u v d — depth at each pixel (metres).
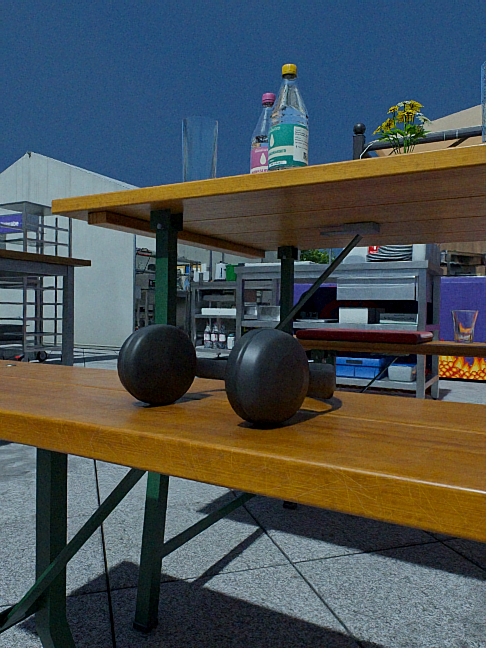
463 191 0.746
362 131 4.582
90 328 7.144
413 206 0.856
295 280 3.711
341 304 3.597
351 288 2.945
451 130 4.248
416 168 0.651
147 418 0.407
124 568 1.107
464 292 4.251
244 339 0.375
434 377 3.109
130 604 0.973
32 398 0.489
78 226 7.243
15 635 0.875
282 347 0.376
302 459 0.302
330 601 0.993
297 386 0.390
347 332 1.551
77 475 1.719
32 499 1.498
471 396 3.508
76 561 1.134
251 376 0.357
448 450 0.324
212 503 1.490
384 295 2.855
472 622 0.932
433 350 1.420
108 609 0.960
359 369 2.974
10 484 1.622
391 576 1.091
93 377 0.646
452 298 4.295
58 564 0.587
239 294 3.305
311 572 1.103
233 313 5.507
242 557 1.165
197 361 0.528
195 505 1.473
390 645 0.864
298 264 3.109
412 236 1.187
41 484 0.679
